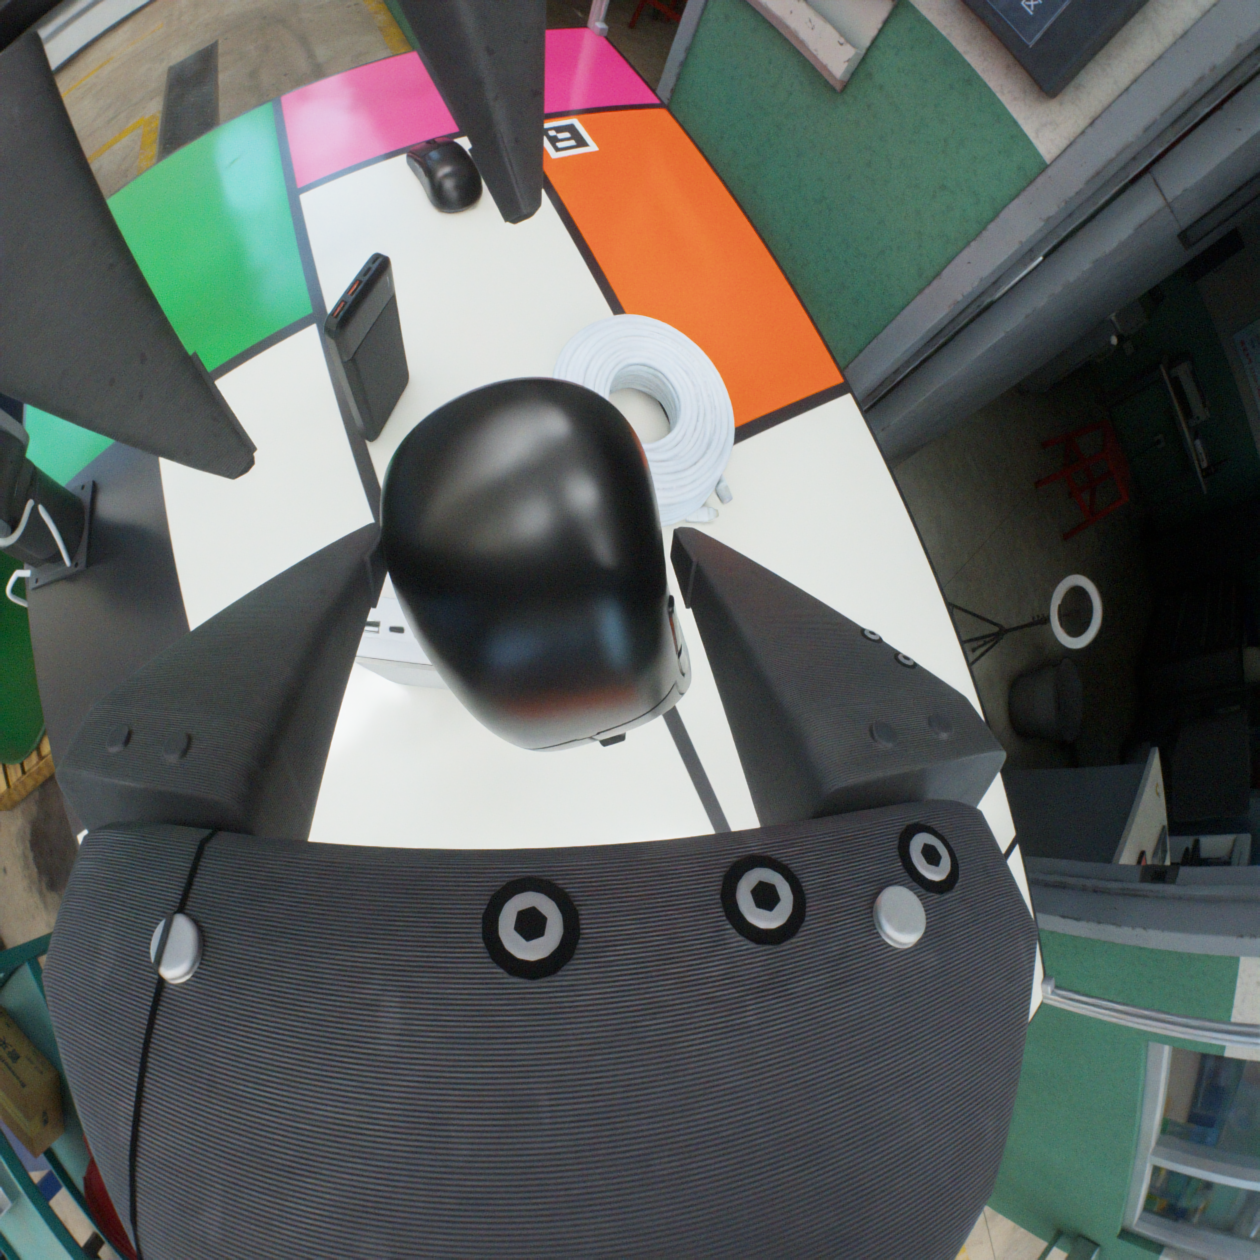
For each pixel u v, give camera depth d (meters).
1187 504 2.342
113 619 0.307
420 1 0.061
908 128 0.429
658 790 0.422
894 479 0.559
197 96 1.217
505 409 0.088
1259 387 1.426
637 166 0.543
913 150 0.441
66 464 0.301
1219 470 1.979
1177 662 1.909
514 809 0.388
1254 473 1.674
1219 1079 0.280
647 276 0.510
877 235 0.550
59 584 0.288
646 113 0.572
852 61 0.420
